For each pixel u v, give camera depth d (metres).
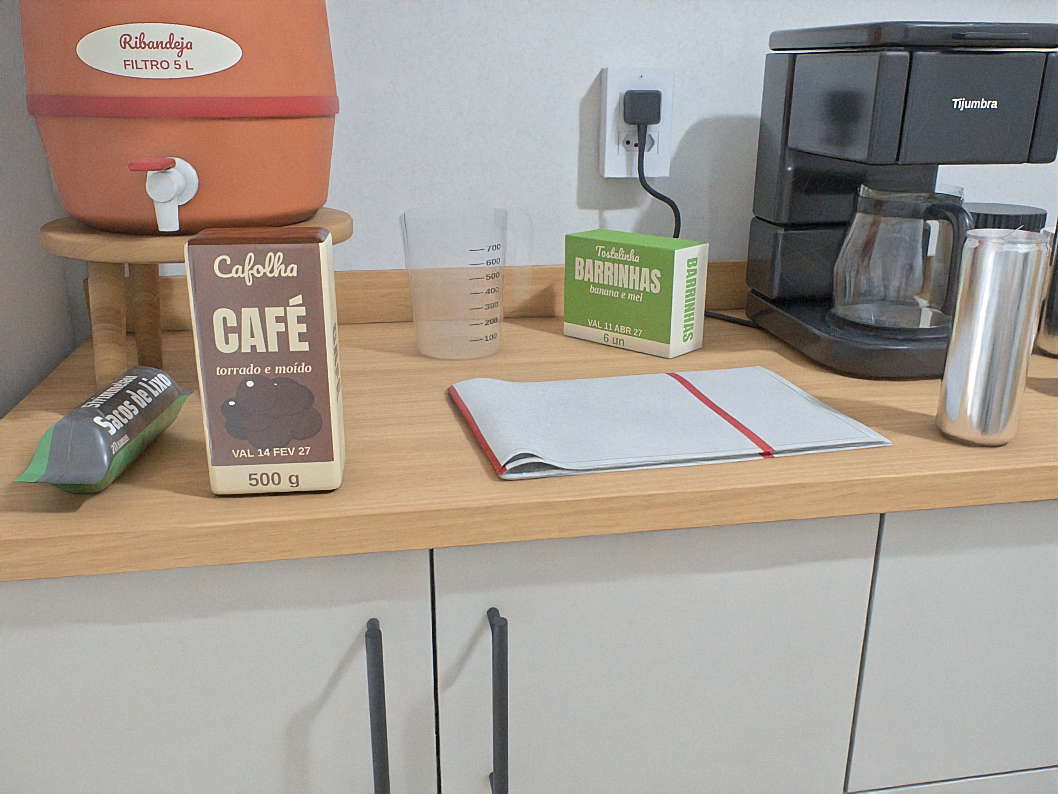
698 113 1.073
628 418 0.749
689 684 0.707
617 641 0.683
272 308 0.576
